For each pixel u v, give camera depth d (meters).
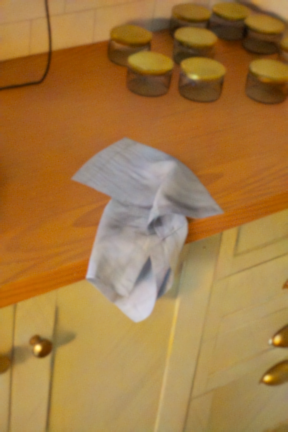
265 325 1.917
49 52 1.856
